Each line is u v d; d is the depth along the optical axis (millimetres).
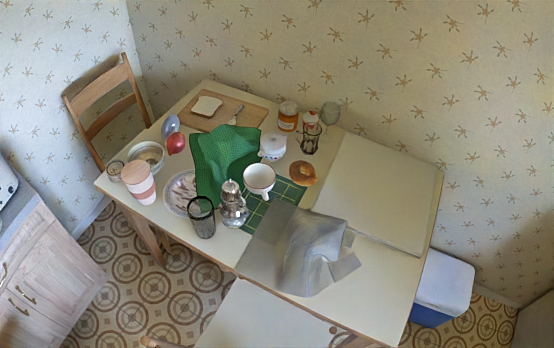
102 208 1825
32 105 1138
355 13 933
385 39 944
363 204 1004
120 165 1052
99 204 1787
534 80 713
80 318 1411
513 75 761
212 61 1391
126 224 1788
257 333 1030
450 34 812
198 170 1064
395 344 744
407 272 877
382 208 996
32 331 994
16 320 890
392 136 1193
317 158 1144
